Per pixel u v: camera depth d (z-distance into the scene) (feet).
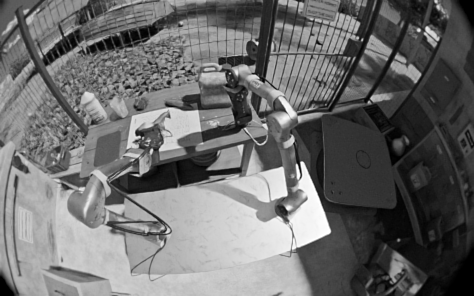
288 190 1.797
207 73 2.666
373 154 4.260
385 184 3.613
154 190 3.953
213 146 2.652
